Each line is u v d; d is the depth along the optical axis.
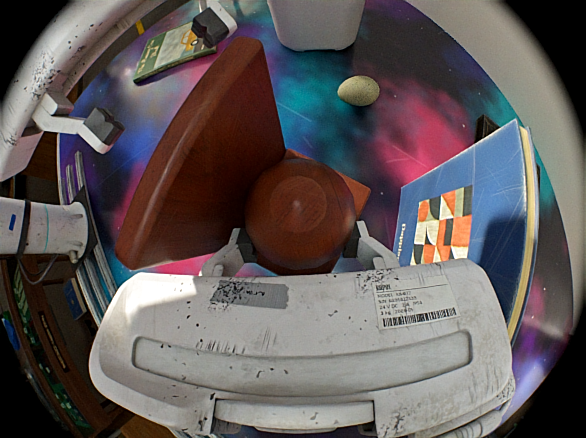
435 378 0.051
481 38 0.270
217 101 0.065
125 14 0.056
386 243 0.352
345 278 0.092
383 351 0.066
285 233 0.095
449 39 0.356
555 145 0.230
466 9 0.237
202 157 0.075
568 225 0.253
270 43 0.410
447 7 0.282
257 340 0.074
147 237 0.064
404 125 0.361
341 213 0.100
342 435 0.325
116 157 0.440
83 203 0.418
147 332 0.077
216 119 0.070
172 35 0.437
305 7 0.259
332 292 0.087
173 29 0.441
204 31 0.075
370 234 0.357
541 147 0.283
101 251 0.419
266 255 0.119
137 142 0.433
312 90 0.387
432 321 0.068
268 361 0.069
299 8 0.262
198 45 0.416
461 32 0.313
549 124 0.223
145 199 0.062
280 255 0.107
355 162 0.368
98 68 1.637
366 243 0.118
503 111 0.327
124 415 0.805
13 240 0.193
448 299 0.073
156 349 0.073
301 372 0.065
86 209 0.414
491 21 0.201
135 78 0.438
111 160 0.442
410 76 0.365
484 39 0.264
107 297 0.418
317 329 0.075
